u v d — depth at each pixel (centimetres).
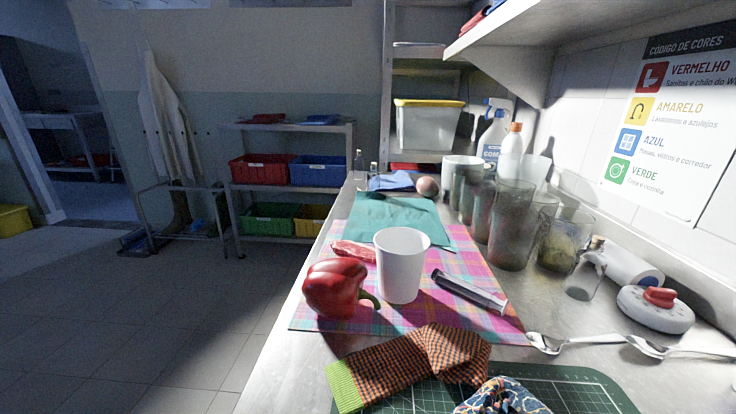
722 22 37.9
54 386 114.2
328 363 30.3
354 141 200.1
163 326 145.5
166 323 147.4
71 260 199.9
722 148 37.5
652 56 48.2
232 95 194.5
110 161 365.2
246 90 192.5
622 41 53.5
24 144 230.5
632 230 49.0
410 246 41.6
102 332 140.8
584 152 64.7
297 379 28.5
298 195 221.4
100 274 185.4
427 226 61.8
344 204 74.1
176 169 218.2
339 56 179.9
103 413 105.1
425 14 167.4
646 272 39.4
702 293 37.4
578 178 66.3
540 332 34.7
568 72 71.5
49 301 160.5
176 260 202.8
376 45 175.9
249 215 211.2
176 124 196.3
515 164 80.8
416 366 29.4
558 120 75.0
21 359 125.2
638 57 51.3
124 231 243.0
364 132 198.0
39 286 172.6
